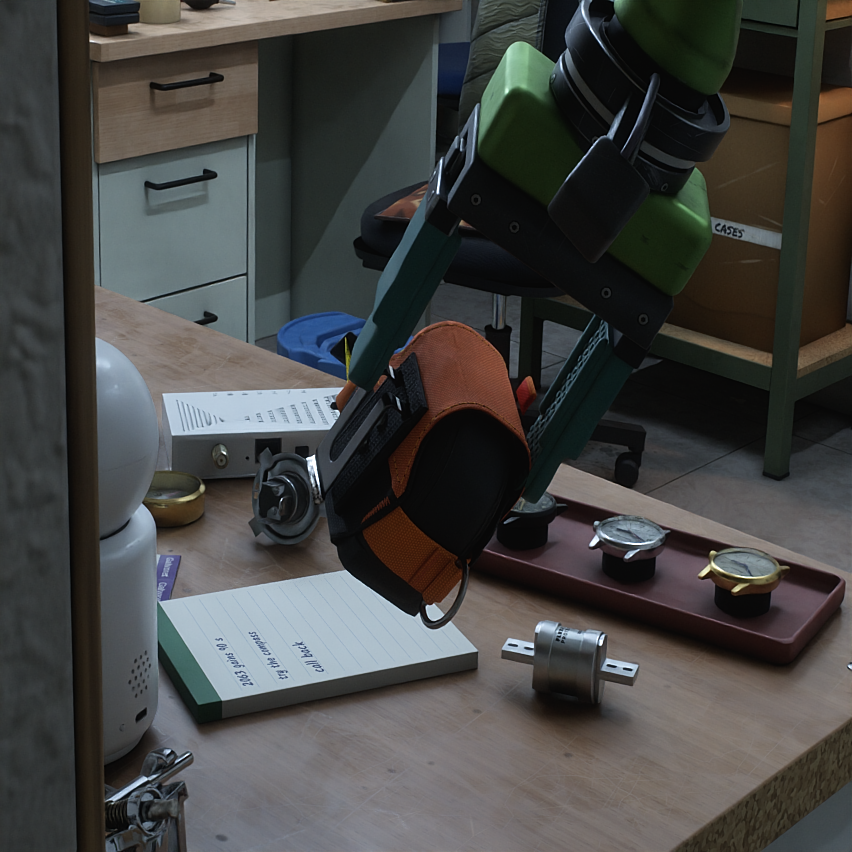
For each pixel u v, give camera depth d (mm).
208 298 3557
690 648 945
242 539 1046
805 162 3634
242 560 1021
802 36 3587
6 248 402
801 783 858
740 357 3821
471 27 5835
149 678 826
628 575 1003
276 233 4272
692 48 676
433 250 727
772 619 968
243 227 3590
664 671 922
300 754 837
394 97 4004
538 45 3695
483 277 3339
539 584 996
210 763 828
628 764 840
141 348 1340
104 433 773
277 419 1141
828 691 909
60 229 413
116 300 1442
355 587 975
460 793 813
